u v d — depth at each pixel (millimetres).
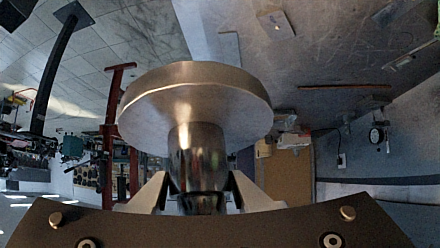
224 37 300
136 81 82
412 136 442
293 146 1161
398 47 257
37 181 6563
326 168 1207
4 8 329
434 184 309
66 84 2046
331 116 785
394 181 528
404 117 485
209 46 331
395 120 540
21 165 5727
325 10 220
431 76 317
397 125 528
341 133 1006
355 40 276
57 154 7988
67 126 4383
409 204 404
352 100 581
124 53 1646
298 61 375
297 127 924
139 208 66
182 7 230
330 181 1132
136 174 2132
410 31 198
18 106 2308
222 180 90
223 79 77
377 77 399
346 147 947
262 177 1385
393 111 549
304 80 461
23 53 1109
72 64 1628
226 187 90
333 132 1111
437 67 264
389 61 315
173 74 75
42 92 802
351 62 352
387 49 275
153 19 1254
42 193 6677
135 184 2102
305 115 773
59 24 994
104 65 1794
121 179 1830
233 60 373
